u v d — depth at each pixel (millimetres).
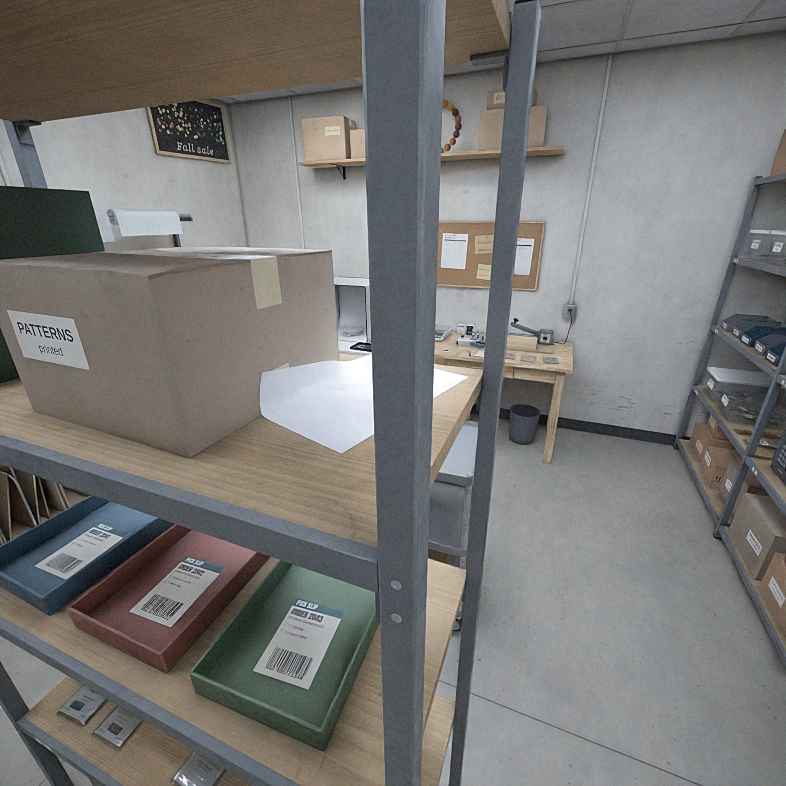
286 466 428
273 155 3705
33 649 727
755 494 2148
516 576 2122
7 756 1418
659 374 3181
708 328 2951
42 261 480
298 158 3628
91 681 670
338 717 617
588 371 3371
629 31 2293
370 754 577
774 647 1765
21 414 546
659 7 2031
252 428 506
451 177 3219
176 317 403
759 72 2394
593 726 1494
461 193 3235
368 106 191
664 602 1975
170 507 385
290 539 335
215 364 459
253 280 491
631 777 1357
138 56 521
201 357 440
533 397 3628
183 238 3449
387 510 281
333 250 3828
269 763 568
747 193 2607
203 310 433
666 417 3277
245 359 500
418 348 228
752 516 2063
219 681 666
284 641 728
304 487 394
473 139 3067
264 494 384
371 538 331
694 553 2262
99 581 856
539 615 1913
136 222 2793
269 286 518
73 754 959
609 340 3226
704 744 1441
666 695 1590
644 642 1789
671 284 2937
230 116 3721
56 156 2530
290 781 549
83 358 459
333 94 3321
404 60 178
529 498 2714
